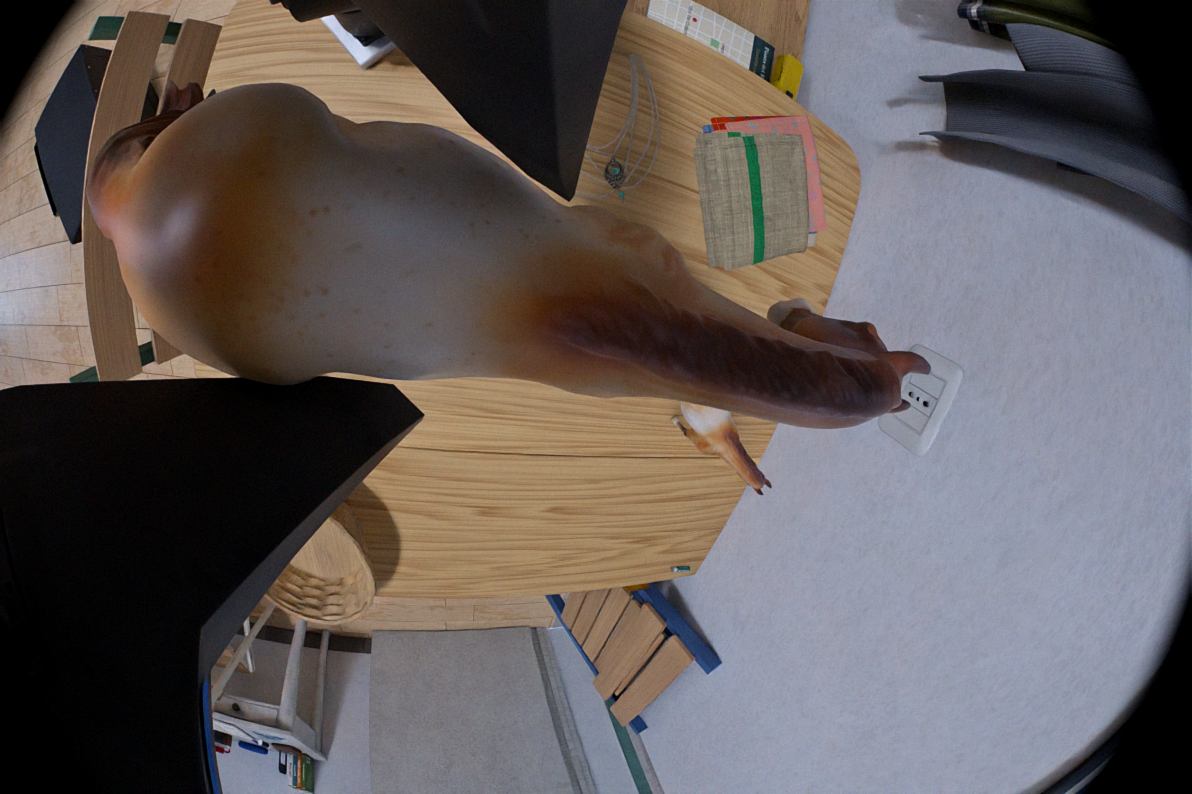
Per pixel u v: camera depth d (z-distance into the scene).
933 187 0.293
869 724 0.281
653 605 0.687
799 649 0.435
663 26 0.256
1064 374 0.161
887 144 0.344
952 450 0.289
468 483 0.438
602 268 0.059
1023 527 0.189
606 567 0.596
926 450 0.318
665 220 0.358
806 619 0.439
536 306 0.057
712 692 0.580
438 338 0.056
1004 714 0.121
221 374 0.288
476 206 0.053
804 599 0.452
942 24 0.181
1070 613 0.101
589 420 0.444
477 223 0.053
